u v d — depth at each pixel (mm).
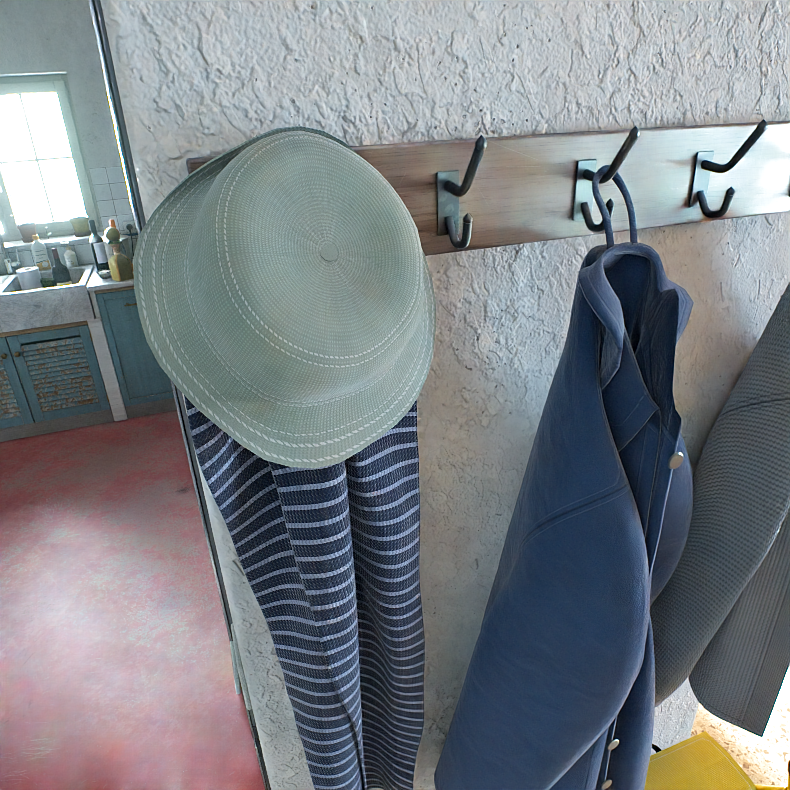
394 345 422
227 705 1998
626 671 642
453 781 831
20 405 3658
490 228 579
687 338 750
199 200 447
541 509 640
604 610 626
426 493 707
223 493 516
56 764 1829
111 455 3514
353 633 591
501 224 581
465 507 737
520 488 700
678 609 862
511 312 646
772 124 642
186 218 443
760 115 654
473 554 774
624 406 586
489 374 669
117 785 1765
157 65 450
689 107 620
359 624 700
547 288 650
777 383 693
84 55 3540
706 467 784
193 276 407
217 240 380
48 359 3615
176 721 1951
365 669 748
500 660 720
